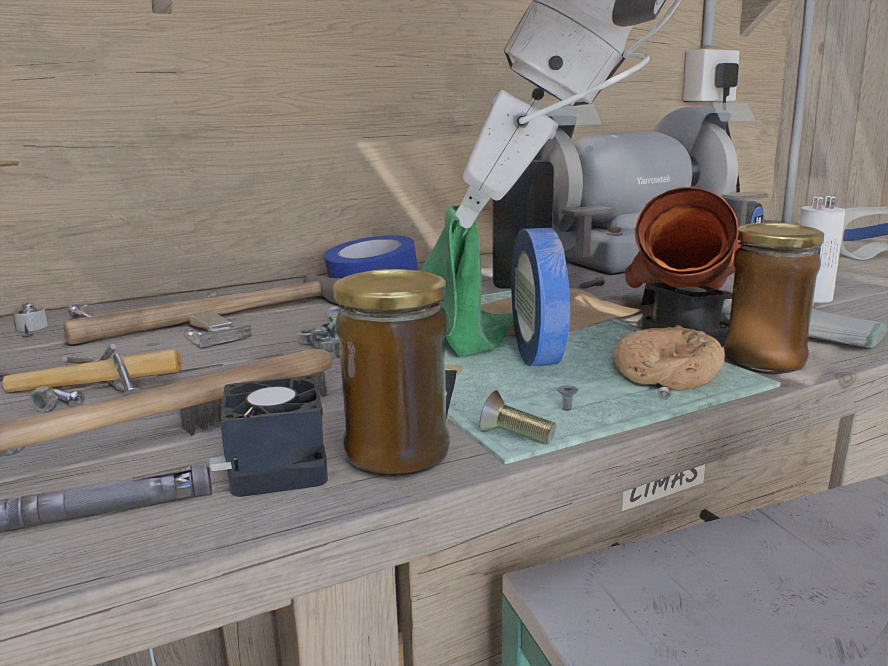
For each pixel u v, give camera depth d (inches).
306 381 18.57
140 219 34.40
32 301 33.10
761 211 45.47
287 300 33.19
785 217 55.38
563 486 18.64
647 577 18.48
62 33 30.83
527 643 17.81
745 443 21.82
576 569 18.89
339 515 16.15
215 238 36.30
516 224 34.53
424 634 19.86
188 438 20.05
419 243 41.77
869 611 16.91
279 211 37.47
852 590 17.68
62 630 13.45
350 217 39.38
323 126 37.36
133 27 32.07
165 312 29.85
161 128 33.77
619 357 23.19
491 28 40.29
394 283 17.33
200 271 36.39
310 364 21.99
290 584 15.56
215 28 33.69
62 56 31.07
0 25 29.68
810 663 15.39
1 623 12.87
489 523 17.78
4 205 31.54
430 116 40.00
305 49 35.89
